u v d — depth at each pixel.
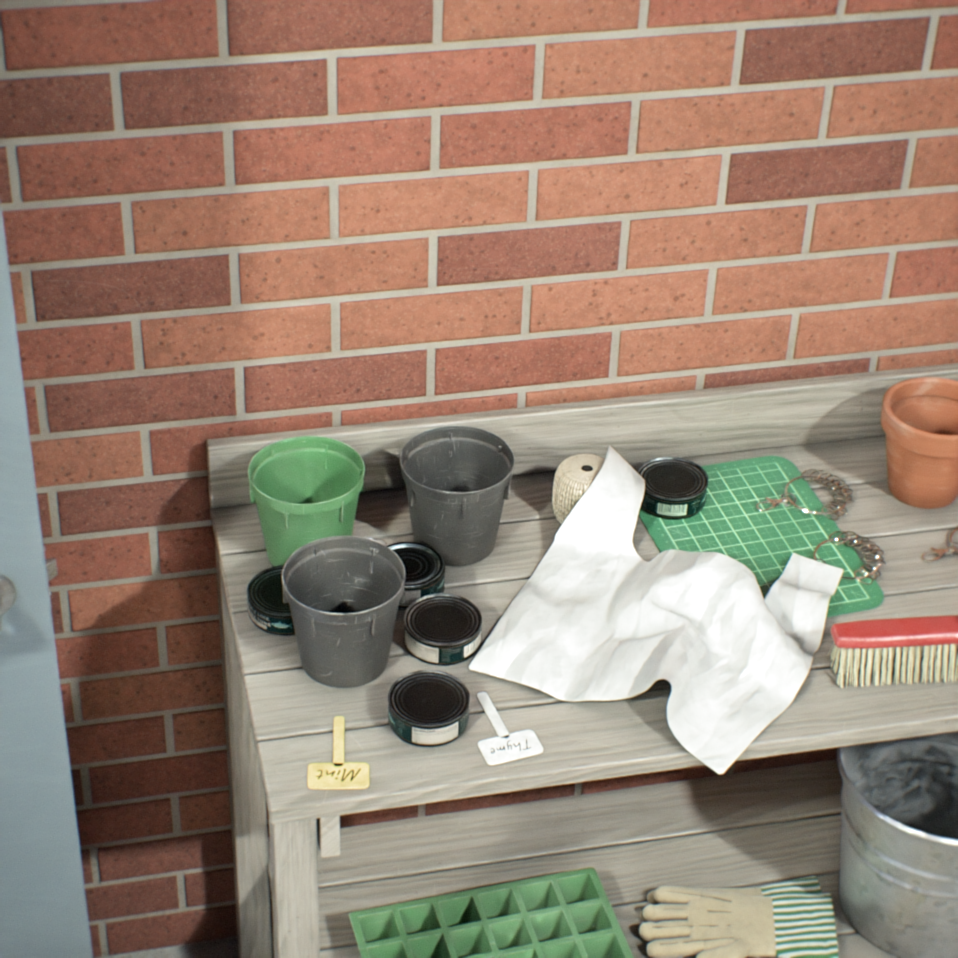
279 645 2.253
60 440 2.384
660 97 2.290
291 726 2.152
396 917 2.643
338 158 2.243
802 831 2.854
